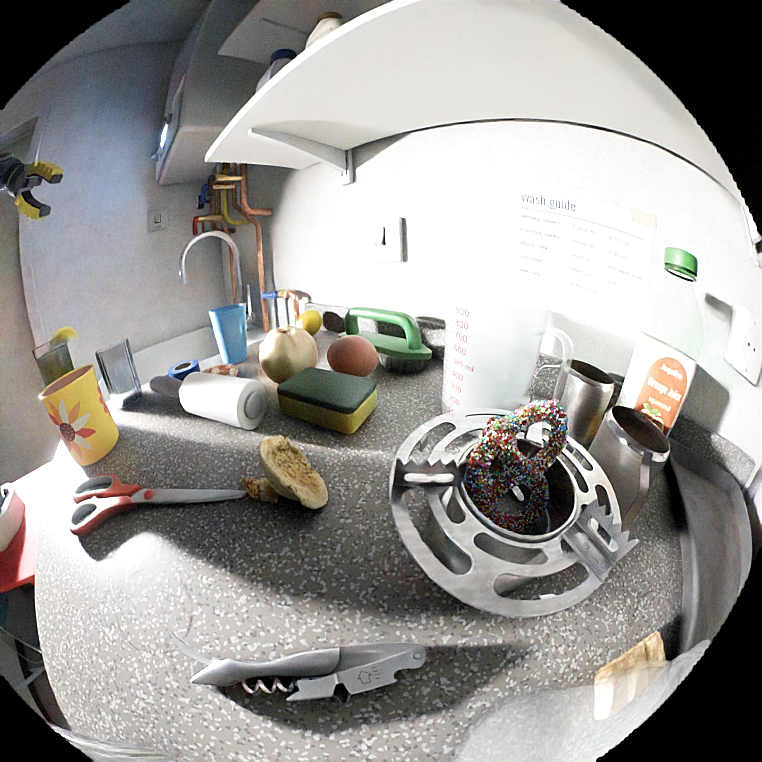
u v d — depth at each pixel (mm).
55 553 81
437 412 278
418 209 335
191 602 97
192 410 263
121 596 82
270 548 142
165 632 73
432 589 112
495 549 91
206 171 536
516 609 53
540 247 231
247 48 137
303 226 528
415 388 329
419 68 99
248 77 259
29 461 456
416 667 64
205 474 200
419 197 322
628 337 176
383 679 61
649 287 128
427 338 412
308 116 212
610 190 113
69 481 157
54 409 141
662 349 89
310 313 524
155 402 318
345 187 404
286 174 488
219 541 143
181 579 110
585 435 187
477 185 249
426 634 87
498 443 114
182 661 61
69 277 449
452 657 71
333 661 69
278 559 135
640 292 141
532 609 50
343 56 89
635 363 128
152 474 192
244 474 204
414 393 318
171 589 101
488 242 285
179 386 285
